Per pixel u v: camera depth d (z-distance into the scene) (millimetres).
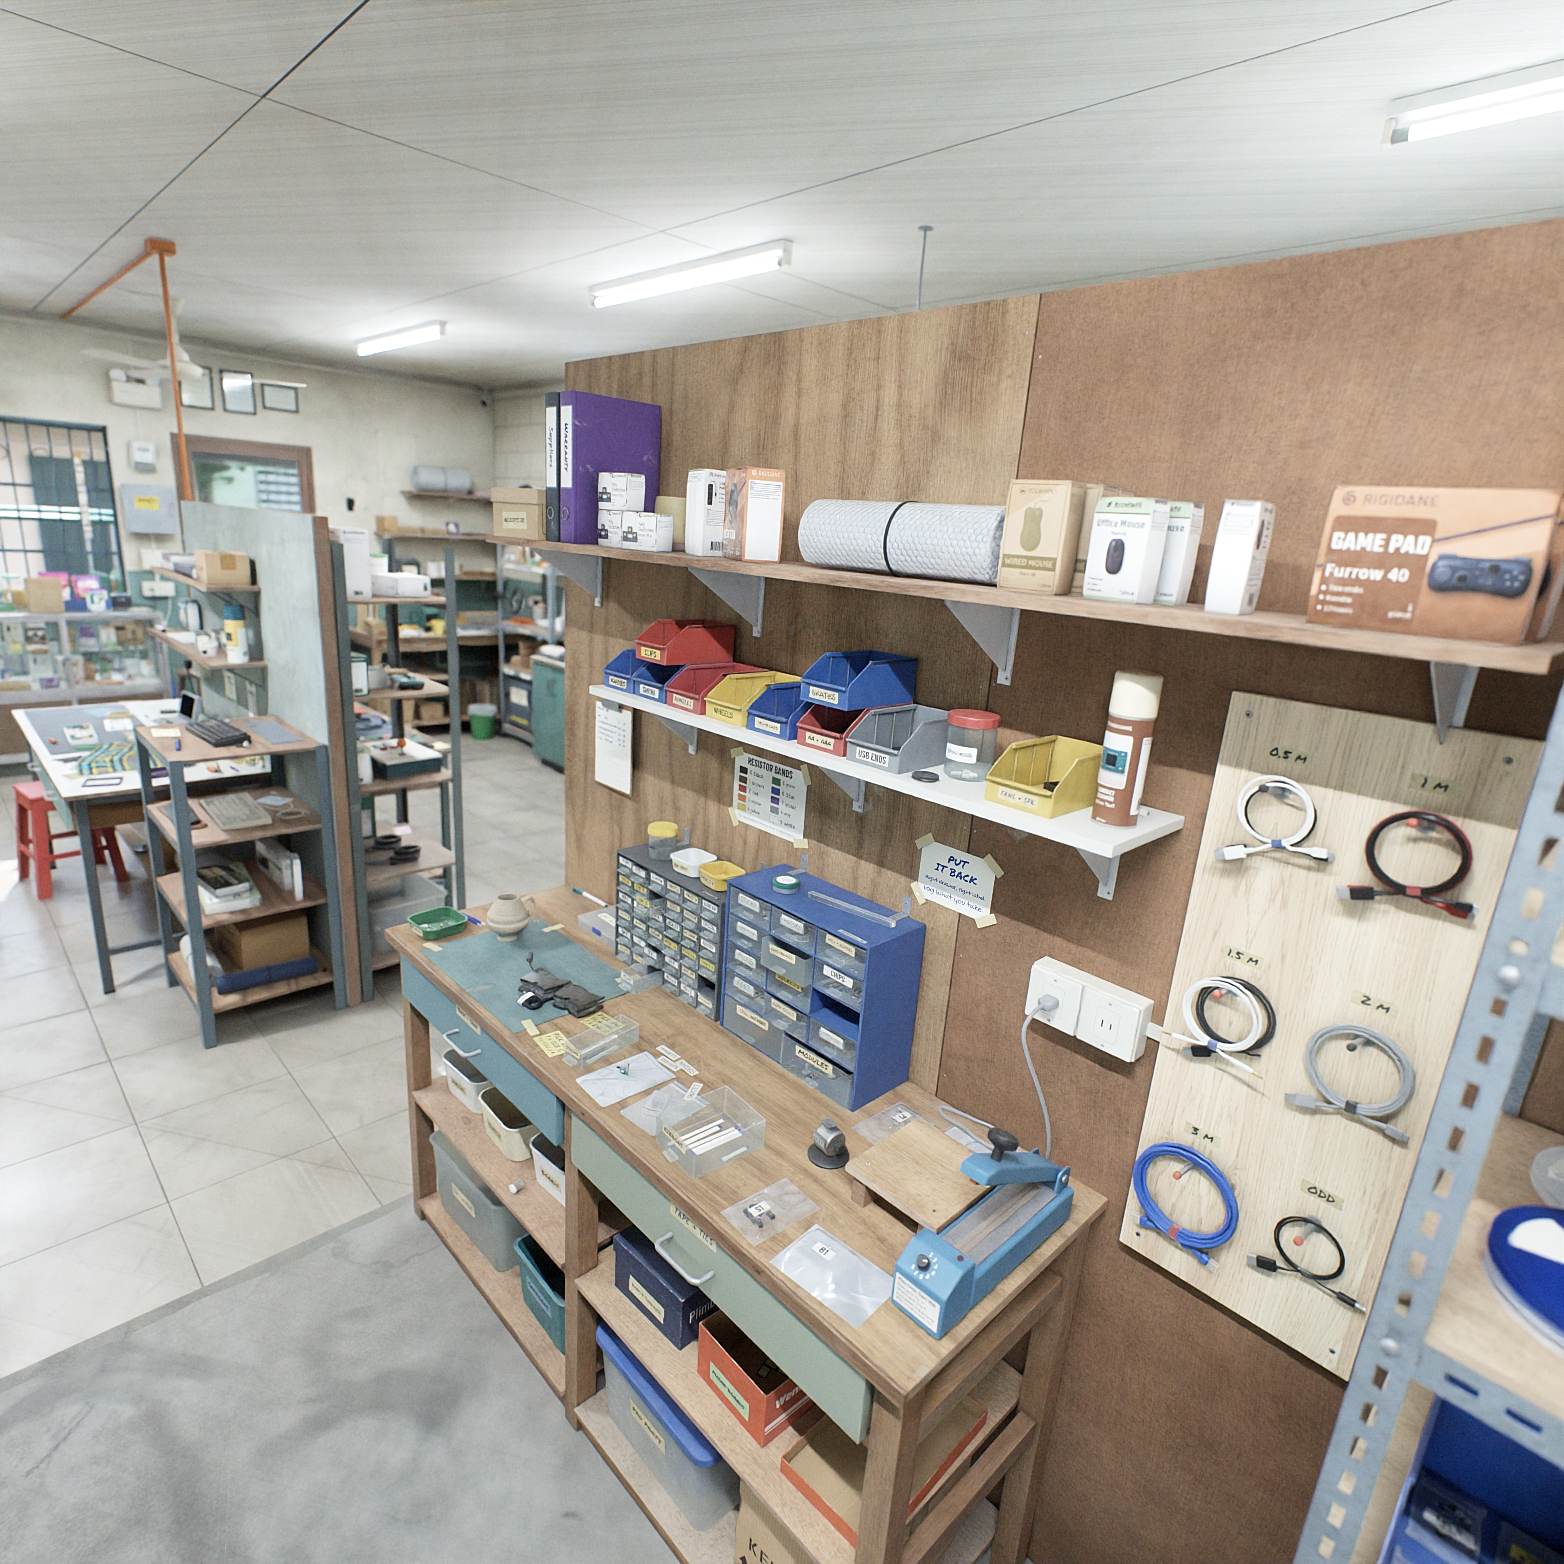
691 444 1839
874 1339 1120
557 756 6272
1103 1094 1376
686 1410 1455
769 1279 1209
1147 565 1047
